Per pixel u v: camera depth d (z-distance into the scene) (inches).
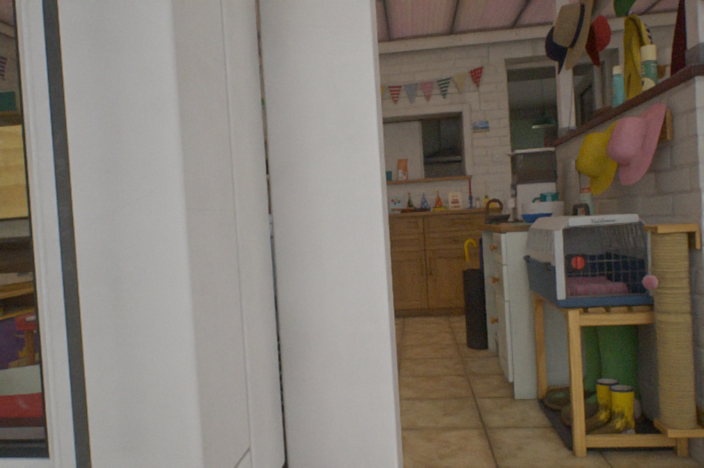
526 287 87.57
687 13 61.26
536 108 343.28
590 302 67.48
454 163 352.66
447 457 68.76
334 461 14.96
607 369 75.42
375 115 14.57
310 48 14.70
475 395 91.63
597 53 103.06
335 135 14.69
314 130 14.76
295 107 14.80
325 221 14.79
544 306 87.31
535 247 79.68
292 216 14.90
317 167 14.78
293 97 14.80
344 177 14.69
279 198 14.93
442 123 343.60
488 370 105.75
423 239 164.87
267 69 14.87
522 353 87.96
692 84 59.83
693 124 59.88
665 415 61.85
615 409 69.16
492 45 177.32
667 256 60.65
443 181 180.52
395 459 14.76
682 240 60.27
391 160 189.97
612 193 85.62
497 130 177.90
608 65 180.05
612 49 174.33
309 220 14.85
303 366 14.99
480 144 178.68
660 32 170.81
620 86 81.13
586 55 179.37
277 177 14.92
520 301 87.76
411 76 180.82
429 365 111.88
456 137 342.58
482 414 82.76
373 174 14.59
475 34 176.11
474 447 71.21
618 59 173.22
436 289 165.10
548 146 345.26
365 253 14.68
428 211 163.81
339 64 14.62
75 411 8.69
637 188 75.92
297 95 14.79
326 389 14.93
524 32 174.19
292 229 14.91
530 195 109.69
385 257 14.71
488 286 118.85
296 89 14.78
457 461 67.47
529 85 280.42
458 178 178.78
